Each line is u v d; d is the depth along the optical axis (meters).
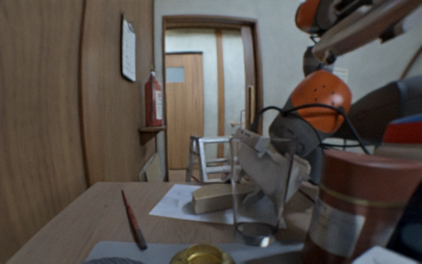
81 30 0.429
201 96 3.168
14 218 0.264
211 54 3.011
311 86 0.299
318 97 0.290
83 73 0.471
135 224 0.298
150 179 1.378
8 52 0.220
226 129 3.352
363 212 0.125
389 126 0.165
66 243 0.259
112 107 0.762
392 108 0.255
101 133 0.662
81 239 0.272
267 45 1.644
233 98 3.196
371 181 0.118
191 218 0.333
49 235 0.275
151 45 1.661
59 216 0.339
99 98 0.630
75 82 0.462
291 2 1.466
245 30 1.712
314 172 0.685
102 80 0.642
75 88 0.467
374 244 0.128
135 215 0.348
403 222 0.157
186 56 2.995
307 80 0.311
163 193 0.448
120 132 0.875
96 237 0.279
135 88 1.133
